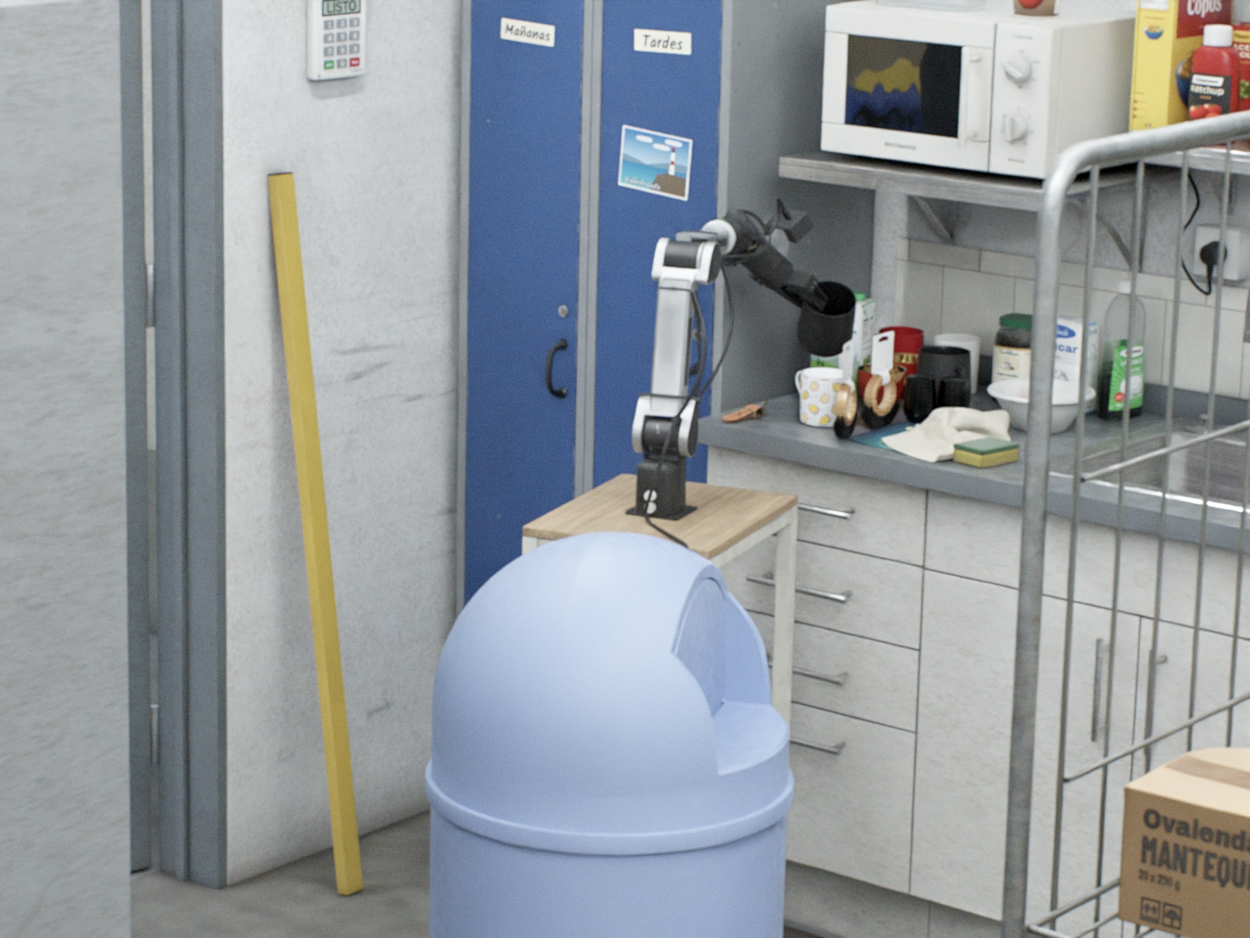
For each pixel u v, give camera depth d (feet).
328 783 19.216
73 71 11.030
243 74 18.404
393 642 20.207
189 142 18.431
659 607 13.390
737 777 13.451
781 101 18.818
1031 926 10.675
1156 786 10.643
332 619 19.094
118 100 11.209
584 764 13.225
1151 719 11.140
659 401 17.170
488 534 20.110
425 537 20.280
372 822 20.334
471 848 13.558
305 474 18.899
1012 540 17.339
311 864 19.783
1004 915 10.616
